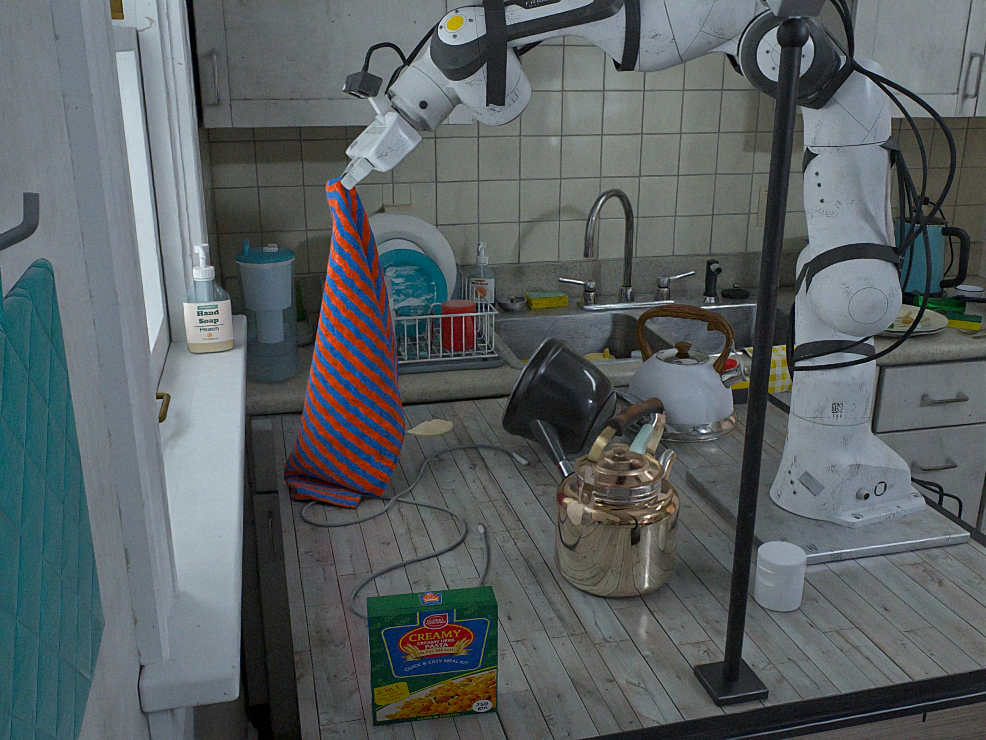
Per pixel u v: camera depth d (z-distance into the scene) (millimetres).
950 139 1151
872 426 2303
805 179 1304
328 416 1442
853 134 1234
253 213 2393
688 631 1152
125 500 723
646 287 2682
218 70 1955
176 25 1463
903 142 2751
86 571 424
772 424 1781
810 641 1134
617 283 2657
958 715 2391
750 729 1052
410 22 2017
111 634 661
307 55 1990
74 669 388
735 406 1869
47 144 574
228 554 935
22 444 335
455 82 1307
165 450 1174
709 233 2699
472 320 2100
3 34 491
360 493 1477
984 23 2318
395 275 2185
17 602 315
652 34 1248
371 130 1456
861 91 1222
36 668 332
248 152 2345
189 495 1057
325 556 1317
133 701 728
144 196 1475
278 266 1937
